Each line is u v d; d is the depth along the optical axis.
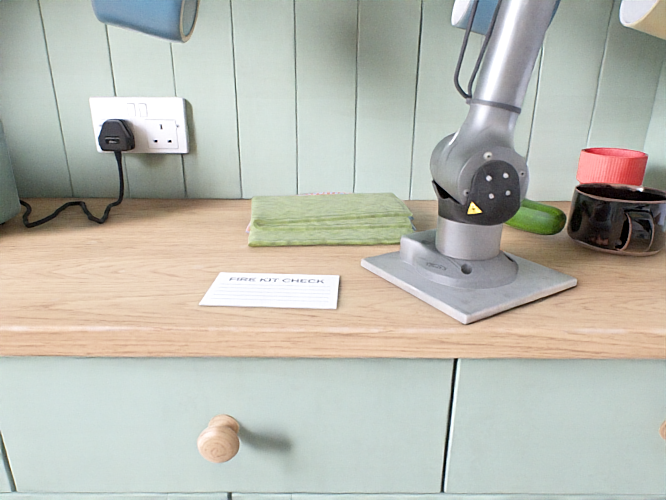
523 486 0.502
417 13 0.733
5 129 0.788
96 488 0.500
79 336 0.423
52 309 0.451
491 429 0.477
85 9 0.729
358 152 0.803
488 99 0.451
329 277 0.518
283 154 0.804
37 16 0.732
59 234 0.650
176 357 0.448
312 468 0.493
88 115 0.781
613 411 0.470
